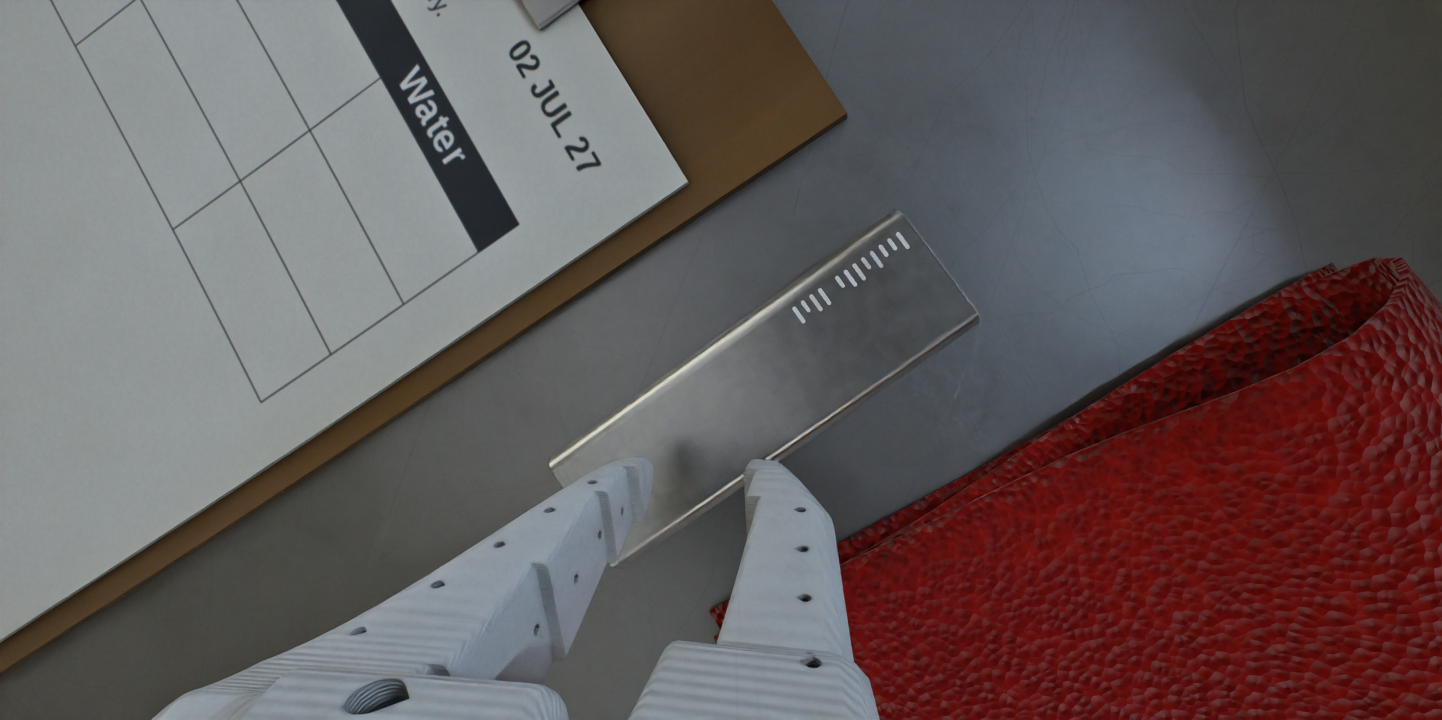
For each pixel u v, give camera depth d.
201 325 0.164
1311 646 0.109
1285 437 0.104
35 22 0.176
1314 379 0.100
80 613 0.167
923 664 0.128
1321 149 0.126
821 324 0.132
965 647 0.126
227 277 0.163
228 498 0.162
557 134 0.149
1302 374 0.101
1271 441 0.105
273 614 0.161
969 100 0.138
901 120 0.140
